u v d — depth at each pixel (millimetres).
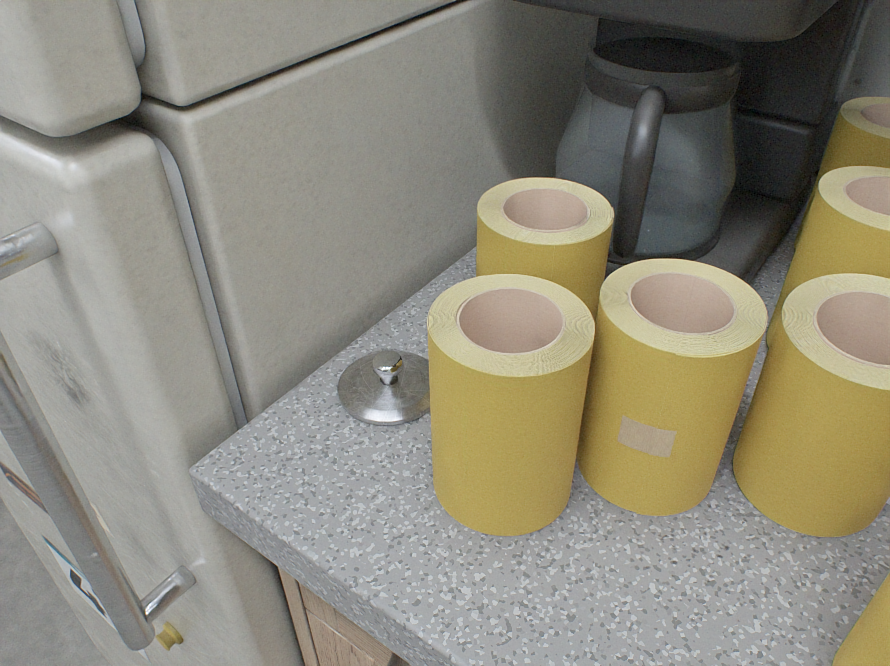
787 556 373
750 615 348
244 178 396
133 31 327
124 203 342
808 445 343
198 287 414
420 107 500
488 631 343
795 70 516
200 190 378
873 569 367
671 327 390
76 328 412
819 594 356
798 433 344
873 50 638
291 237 444
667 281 372
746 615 348
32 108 301
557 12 603
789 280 463
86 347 419
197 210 389
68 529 435
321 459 427
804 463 352
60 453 410
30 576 1398
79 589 965
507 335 379
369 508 399
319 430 445
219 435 457
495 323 373
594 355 369
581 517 393
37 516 856
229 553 512
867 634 292
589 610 351
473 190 599
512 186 443
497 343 382
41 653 1279
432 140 526
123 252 352
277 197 421
